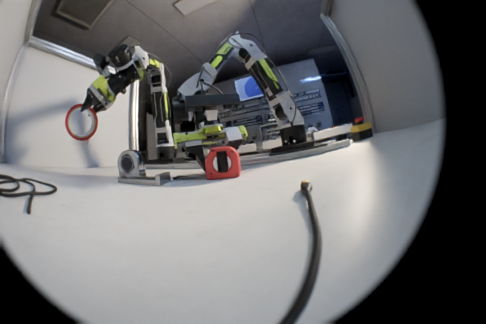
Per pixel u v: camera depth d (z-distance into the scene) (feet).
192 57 8.160
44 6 1.985
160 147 2.191
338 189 0.311
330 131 4.030
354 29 1.020
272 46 7.453
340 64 8.817
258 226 0.275
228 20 5.575
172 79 10.460
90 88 0.956
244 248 0.200
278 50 7.816
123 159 1.218
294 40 6.768
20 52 0.819
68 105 1.881
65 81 1.836
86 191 0.582
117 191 0.673
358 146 0.804
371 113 1.125
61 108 1.745
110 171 1.651
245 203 0.445
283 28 5.927
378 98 0.943
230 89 9.512
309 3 4.063
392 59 0.517
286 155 1.309
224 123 9.362
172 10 4.747
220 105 1.064
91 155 2.159
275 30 6.128
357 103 6.500
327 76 8.135
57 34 3.676
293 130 1.401
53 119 1.582
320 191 0.359
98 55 1.034
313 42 6.710
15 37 0.480
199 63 8.863
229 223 0.318
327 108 6.519
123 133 2.944
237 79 9.380
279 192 0.478
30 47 1.047
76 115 2.015
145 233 0.273
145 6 4.272
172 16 5.057
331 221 0.183
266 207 0.375
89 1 3.062
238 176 0.915
